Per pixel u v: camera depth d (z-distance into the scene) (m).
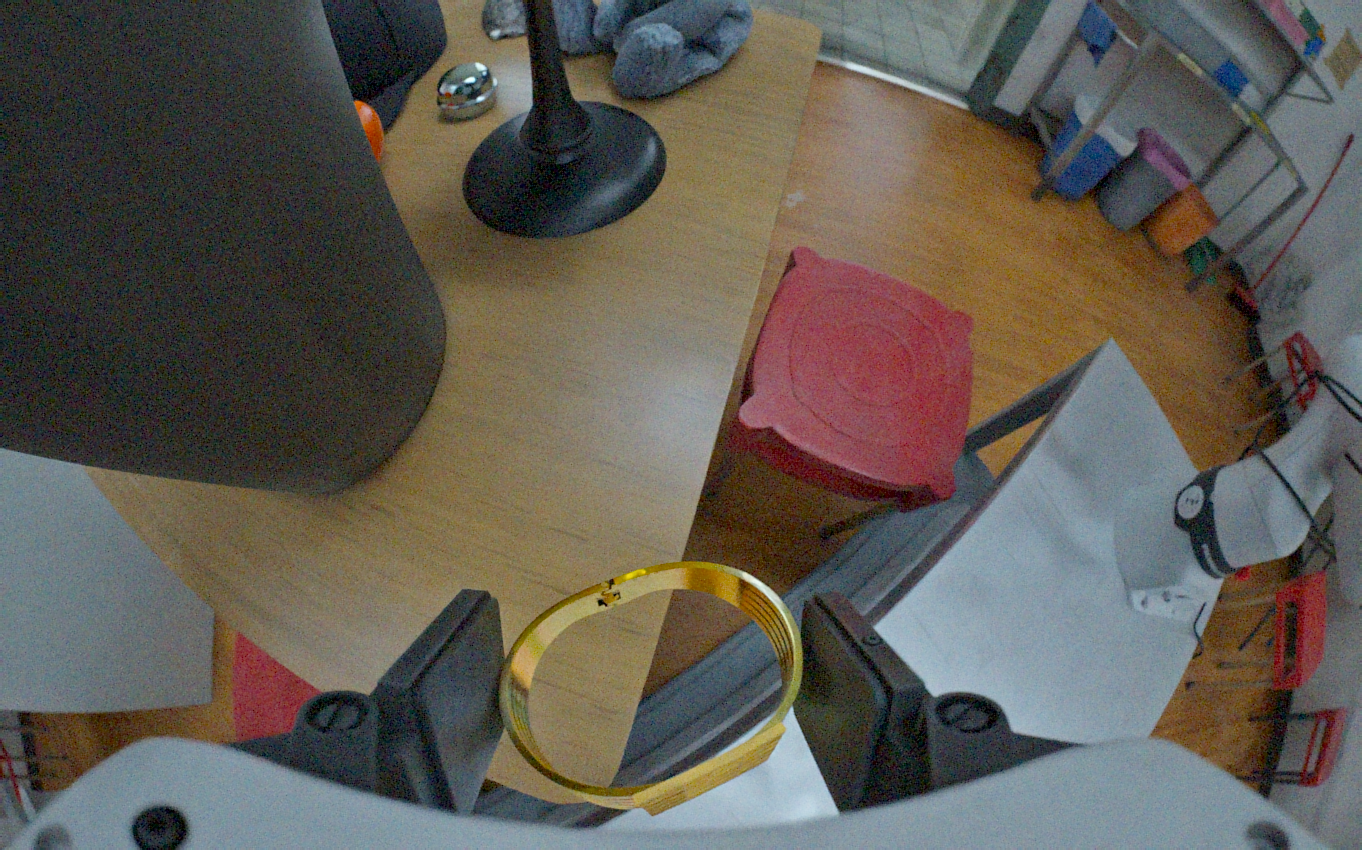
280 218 0.108
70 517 0.385
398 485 0.239
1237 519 0.263
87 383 0.058
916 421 0.575
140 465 0.095
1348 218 0.626
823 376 0.587
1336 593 0.650
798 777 0.339
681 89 0.364
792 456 0.633
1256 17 0.458
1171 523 0.351
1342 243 0.707
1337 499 0.145
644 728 0.706
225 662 0.754
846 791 0.063
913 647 0.383
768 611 0.104
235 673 0.395
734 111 0.357
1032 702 0.363
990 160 1.486
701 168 0.329
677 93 0.362
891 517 0.866
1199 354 1.291
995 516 0.429
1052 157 1.294
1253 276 1.408
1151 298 1.349
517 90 0.357
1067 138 1.284
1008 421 0.755
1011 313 1.229
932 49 1.792
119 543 0.515
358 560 0.223
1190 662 0.877
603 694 0.212
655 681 0.866
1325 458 0.172
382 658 0.206
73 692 0.282
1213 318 1.387
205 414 0.107
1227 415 1.207
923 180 1.390
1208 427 1.174
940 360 0.608
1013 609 0.397
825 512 1.003
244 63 0.070
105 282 0.054
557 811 0.619
